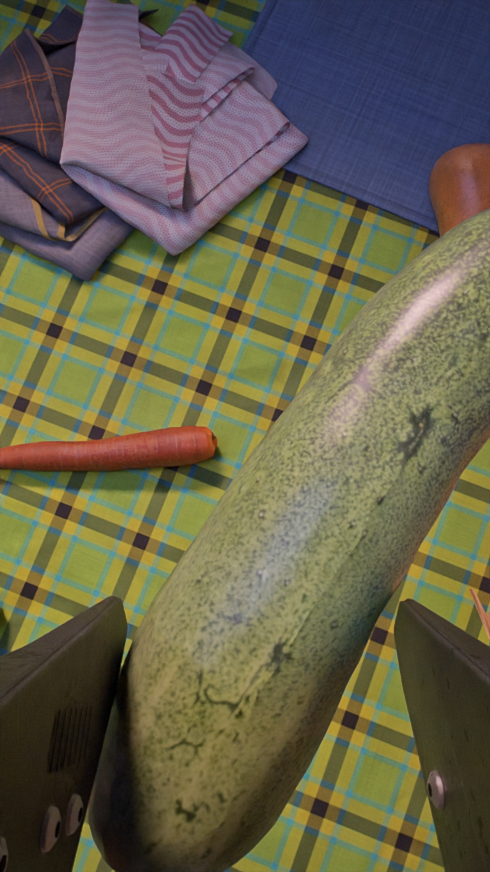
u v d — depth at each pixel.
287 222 0.512
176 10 0.539
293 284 0.504
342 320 0.500
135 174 0.470
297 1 0.538
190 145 0.498
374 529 0.127
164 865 0.127
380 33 0.534
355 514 0.126
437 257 0.140
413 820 0.447
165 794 0.125
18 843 0.088
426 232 0.512
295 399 0.145
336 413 0.132
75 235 0.491
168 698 0.126
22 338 0.496
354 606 0.129
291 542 0.126
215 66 0.509
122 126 0.476
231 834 0.127
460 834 0.104
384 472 0.128
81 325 0.498
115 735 0.131
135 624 0.465
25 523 0.475
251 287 0.504
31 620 0.465
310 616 0.125
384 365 0.132
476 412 0.134
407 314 0.135
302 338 0.498
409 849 0.444
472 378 0.132
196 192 0.495
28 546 0.473
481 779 0.094
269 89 0.524
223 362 0.495
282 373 0.494
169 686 0.126
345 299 0.503
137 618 0.466
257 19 0.536
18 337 0.496
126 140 0.472
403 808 0.448
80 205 0.483
